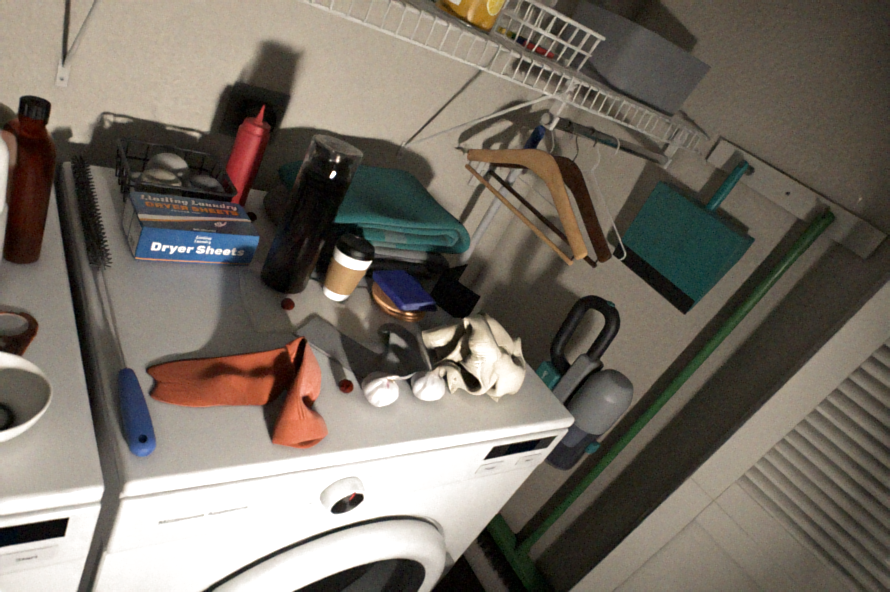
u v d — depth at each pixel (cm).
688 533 115.6
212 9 103.8
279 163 130.9
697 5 139.5
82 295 77.1
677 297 132.5
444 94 139.8
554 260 168.7
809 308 118.6
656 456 142.1
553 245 118.7
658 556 120.0
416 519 97.6
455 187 161.6
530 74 148.1
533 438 95.3
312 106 125.7
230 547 73.0
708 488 112.2
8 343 62.8
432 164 152.3
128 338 71.4
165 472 58.8
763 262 125.8
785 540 102.3
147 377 67.7
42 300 70.3
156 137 114.0
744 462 107.5
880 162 110.3
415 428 80.4
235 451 64.6
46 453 54.8
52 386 61.1
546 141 166.7
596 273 157.8
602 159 158.1
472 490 98.6
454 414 86.6
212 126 118.0
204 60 108.9
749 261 128.1
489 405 92.2
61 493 52.5
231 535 71.2
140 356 69.9
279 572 78.3
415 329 101.3
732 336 130.0
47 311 69.3
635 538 122.9
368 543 84.7
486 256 187.9
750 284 127.7
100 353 67.9
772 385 123.2
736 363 129.0
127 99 106.9
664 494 133.3
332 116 129.6
